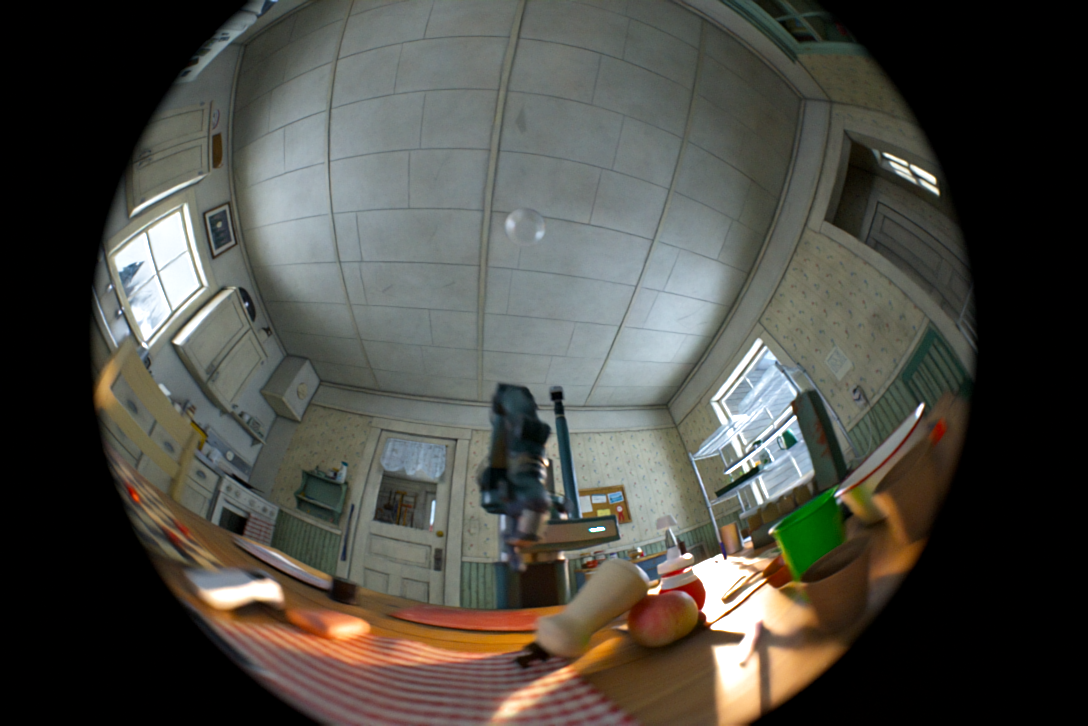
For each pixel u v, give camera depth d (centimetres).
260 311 162.5
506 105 104.2
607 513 189.8
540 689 6.0
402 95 89.8
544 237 162.0
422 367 233.6
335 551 113.4
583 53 80.2
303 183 109.9
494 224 154.0
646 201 145.5
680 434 268.4
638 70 85.0
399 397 255.6
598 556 147.9
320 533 119.6
